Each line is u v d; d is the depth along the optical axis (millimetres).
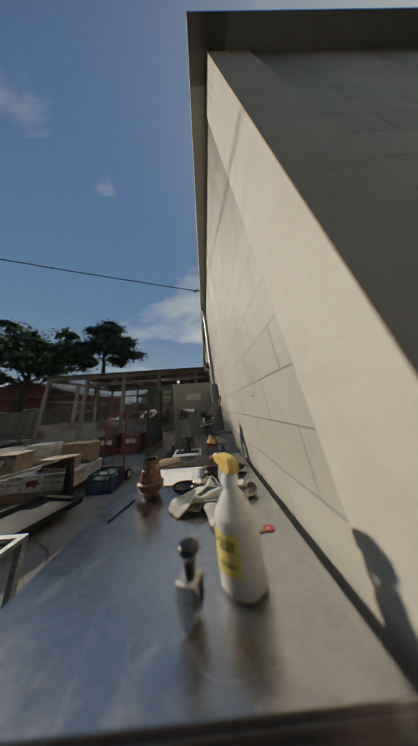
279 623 267
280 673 218
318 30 951
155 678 221
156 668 229
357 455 277
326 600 293
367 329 238
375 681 206
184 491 655
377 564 263
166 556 403
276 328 522
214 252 1574
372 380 239
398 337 209
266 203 484
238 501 363
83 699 208
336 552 364
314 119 518
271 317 547
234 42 967
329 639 245
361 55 938
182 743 183
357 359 258
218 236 1291
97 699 208
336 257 275
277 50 997
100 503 2043
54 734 187
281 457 592
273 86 670
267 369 629
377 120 529
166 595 318
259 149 489
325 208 323
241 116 591
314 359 355
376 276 251
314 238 317
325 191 348
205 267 2515
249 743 182
